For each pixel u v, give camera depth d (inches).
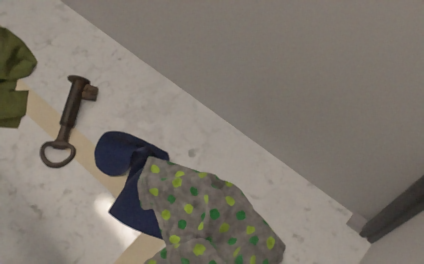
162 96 26.17
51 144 24.76
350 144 16.91
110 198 23.57
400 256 13.55
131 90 26.55
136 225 22.55
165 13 19.72
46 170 24.64
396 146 14.79
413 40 10.74
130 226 22.50
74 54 28.14
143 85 26.64
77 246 22.56
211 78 21.73
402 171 15.73
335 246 21.49
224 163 23.92
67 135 25.01
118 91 26.60
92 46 28.31
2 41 27.02
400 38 10.99
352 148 17.04
